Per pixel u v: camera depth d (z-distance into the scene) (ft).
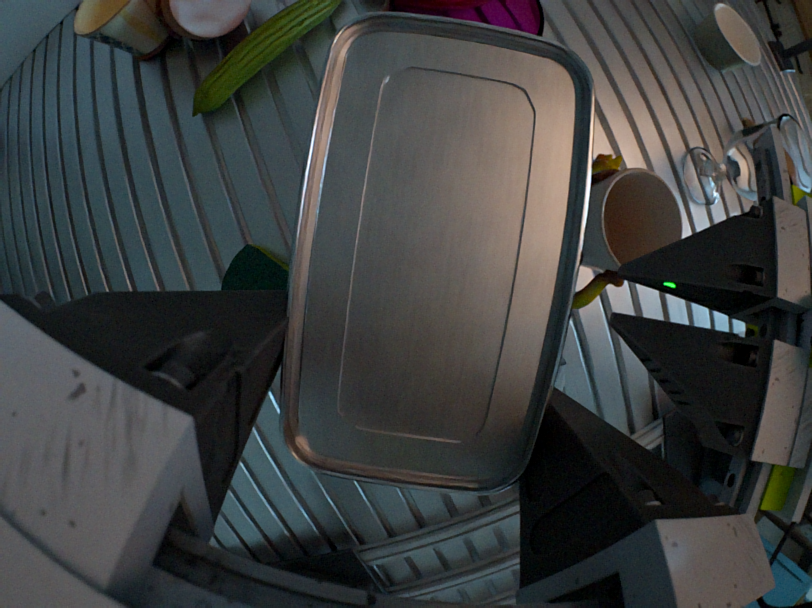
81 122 0.951
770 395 0.249
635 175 0.718
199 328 0.173
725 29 0.870
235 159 0.998
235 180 1.006
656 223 0.793
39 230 1.005
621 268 0.411
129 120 0.965
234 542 1.153
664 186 0.696
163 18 0.724
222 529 1.145
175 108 0.973
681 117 1.000
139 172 0.990
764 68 0.958
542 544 0.205
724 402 0.287
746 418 0.264
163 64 0.974
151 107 0.963
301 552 1.162
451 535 1.096
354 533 1.170
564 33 0.964
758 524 4.756
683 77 0.979
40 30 0.799
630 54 0.972
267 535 1.148
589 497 0.187
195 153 0.991
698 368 0.319
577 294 0.849
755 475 0.260
